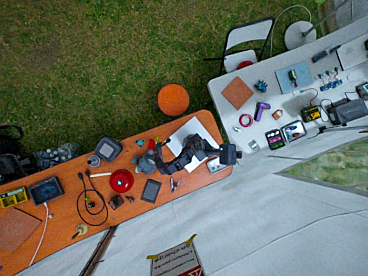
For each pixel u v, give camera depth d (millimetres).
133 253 1016
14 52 2135
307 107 1685
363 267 554
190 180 1563
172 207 1478
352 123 1888
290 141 1650
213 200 1303
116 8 2254
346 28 1725
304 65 1679
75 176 1469
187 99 1859
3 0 2146
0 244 1409
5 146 1949
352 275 538
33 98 2139
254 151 1625
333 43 1716
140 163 1350
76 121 2182
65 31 2188
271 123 1646
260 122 1636
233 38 1671
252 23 1575
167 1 2319
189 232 1006
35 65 2149
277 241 694
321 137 1785
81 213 1469
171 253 861
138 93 2247
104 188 1490
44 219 1441
